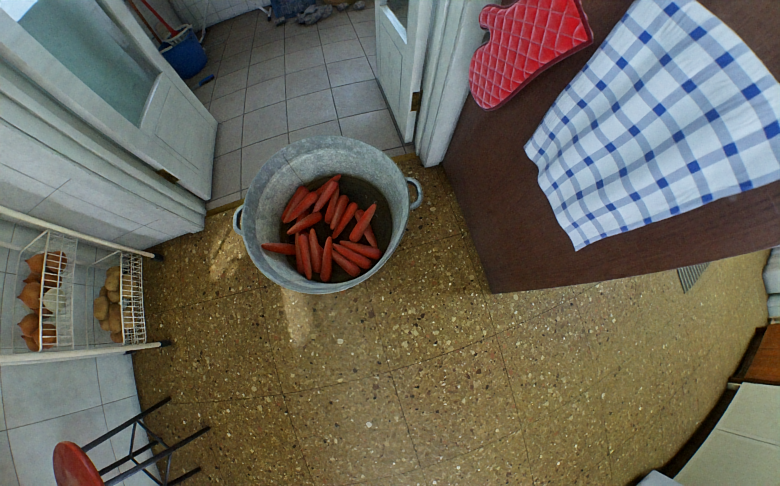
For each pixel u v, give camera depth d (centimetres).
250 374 67.9
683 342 69.7
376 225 84.4
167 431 57.2
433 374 70.2
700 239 15.4
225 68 115.6
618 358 69.9
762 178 6.4
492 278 75.5
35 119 18.4
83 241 54.0
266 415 63.8
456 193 87.7
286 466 58.2
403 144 95.9
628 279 80.1
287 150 71.2
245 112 102.1
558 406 65.5
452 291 78.6
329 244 75.5
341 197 83.0
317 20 129.3
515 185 51.2
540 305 77.2
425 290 78.5
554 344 72.7
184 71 108.0
